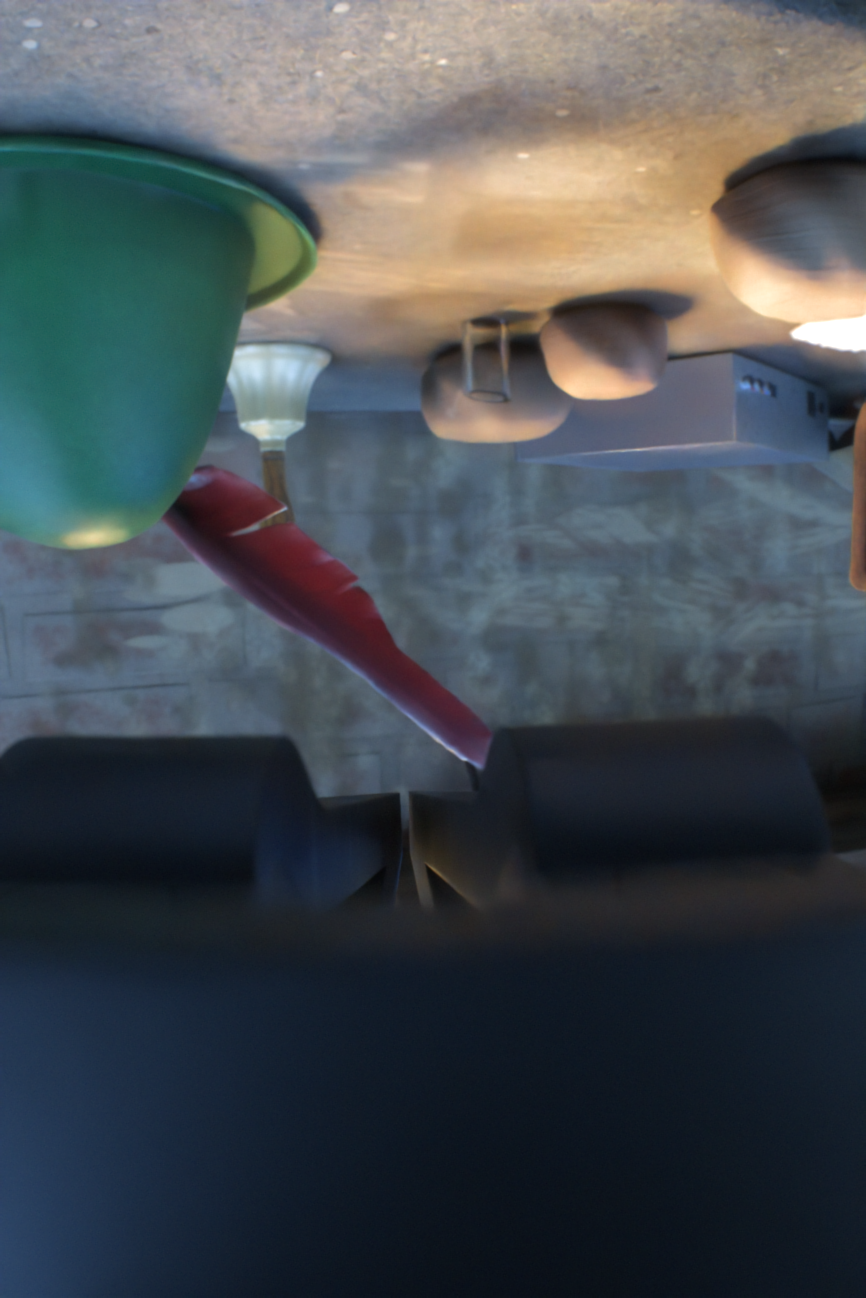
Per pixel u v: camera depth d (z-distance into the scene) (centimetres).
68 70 19.2
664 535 96.9
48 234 24.8
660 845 5.2
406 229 33.4
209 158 25.6
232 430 84.3
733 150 25.5
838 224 24.9
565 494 93.6
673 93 21.9
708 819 5.3
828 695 106.0
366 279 40.2
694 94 21.9
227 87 21.1
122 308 26.9
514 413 54.8
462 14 18.0
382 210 31.2
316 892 6.7
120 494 29.3
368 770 91.7
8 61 18.4
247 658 87.4
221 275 30.4
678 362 59.5
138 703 85.0
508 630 93.7
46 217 24.7
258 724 88.2
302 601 36.0
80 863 5.0
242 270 32.1
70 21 17.0
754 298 28.1
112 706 84.3
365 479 88.1
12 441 27.0
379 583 89.9
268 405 54.7
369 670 35.7
